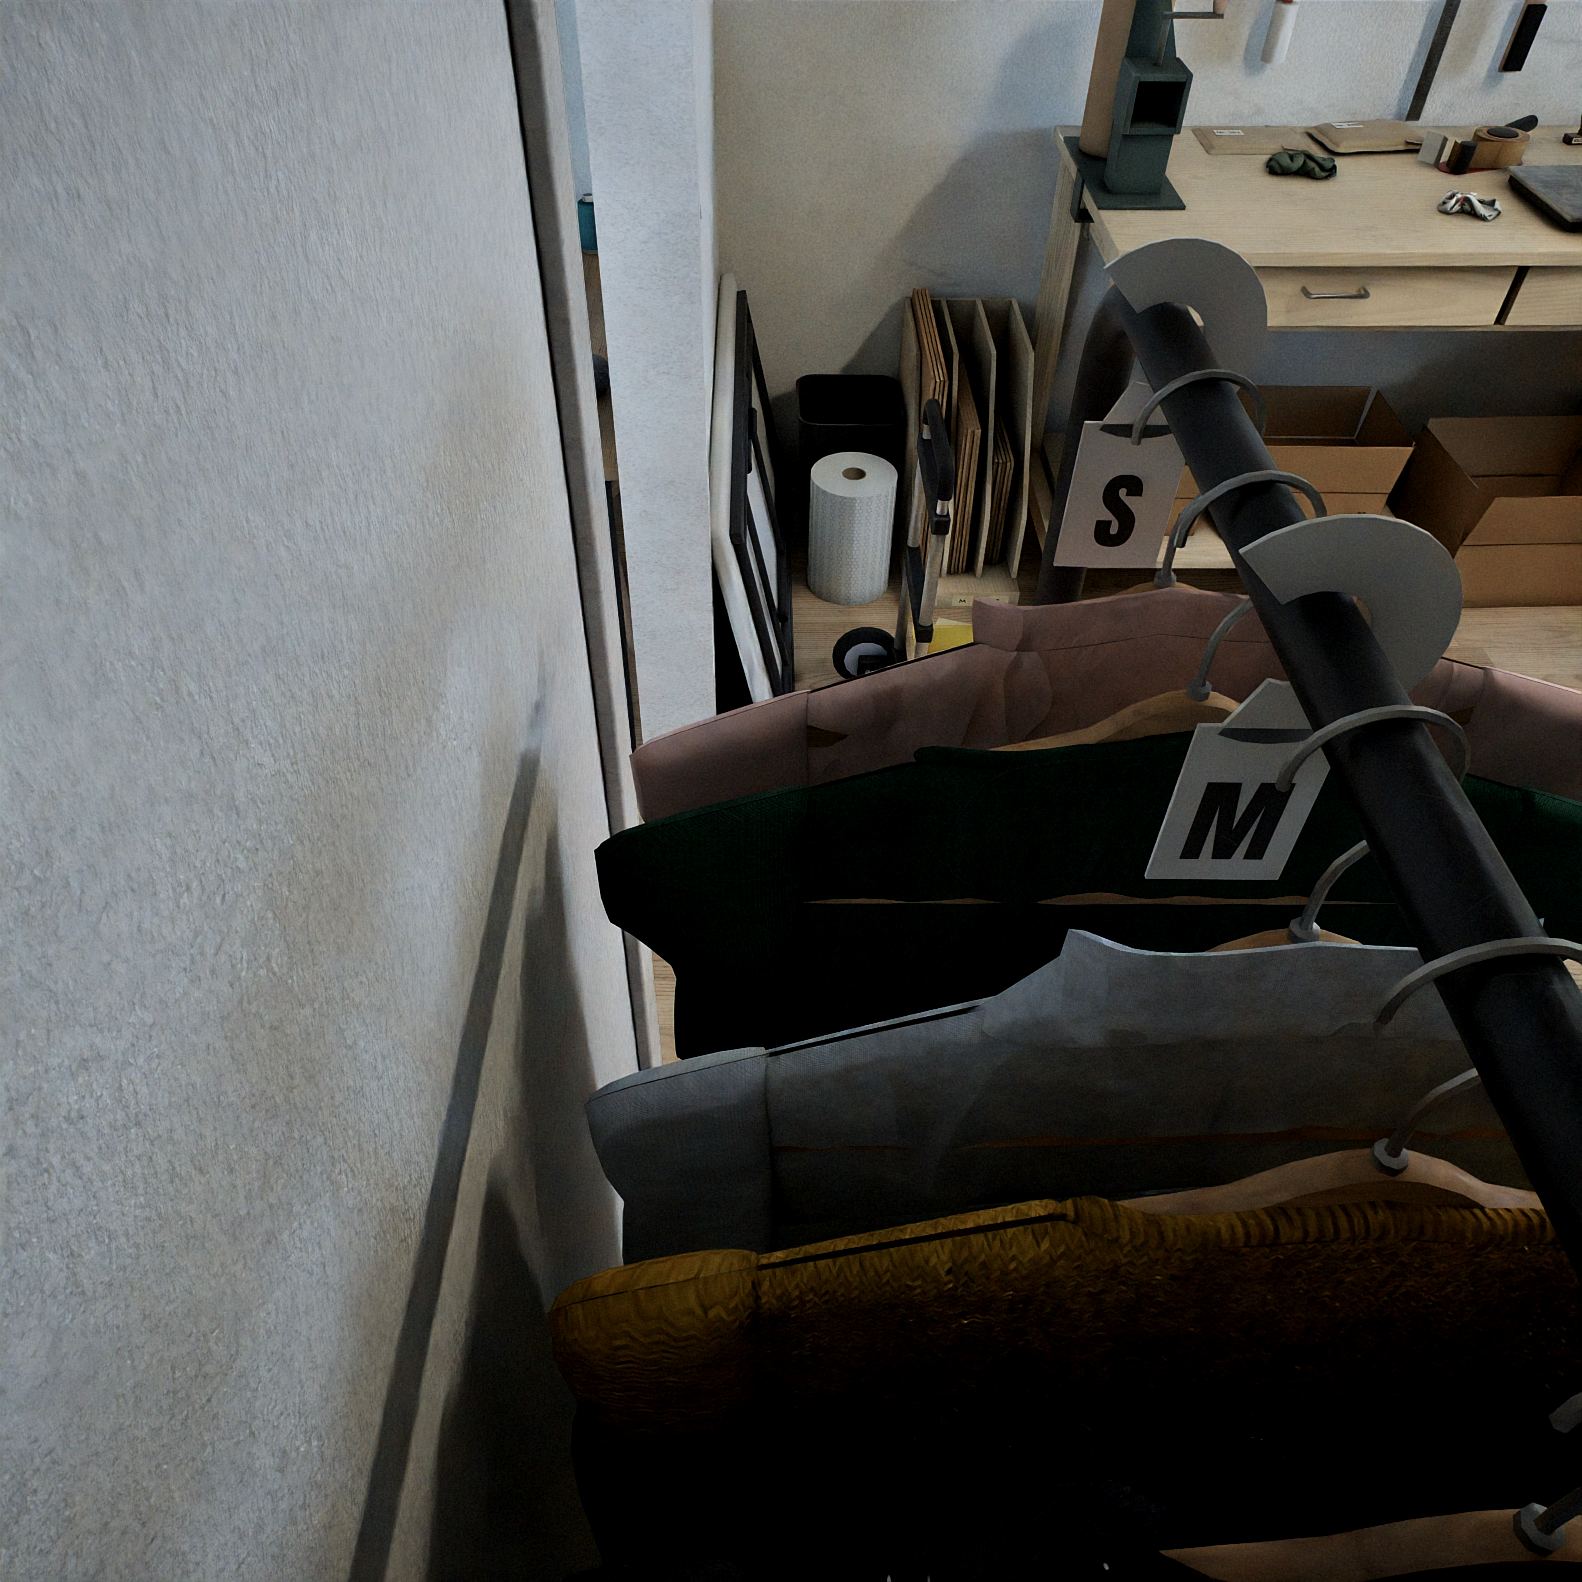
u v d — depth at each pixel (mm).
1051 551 652
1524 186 2476
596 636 688
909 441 2929
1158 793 490
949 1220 360
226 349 227
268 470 246
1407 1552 274
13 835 163
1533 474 3417
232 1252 230
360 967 302
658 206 1724
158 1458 203
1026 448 2865
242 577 233
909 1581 296
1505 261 2307
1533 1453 454
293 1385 261
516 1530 501
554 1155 587
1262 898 542
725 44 2660
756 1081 422
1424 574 354
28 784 166
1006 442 2919
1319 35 2676
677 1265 378
